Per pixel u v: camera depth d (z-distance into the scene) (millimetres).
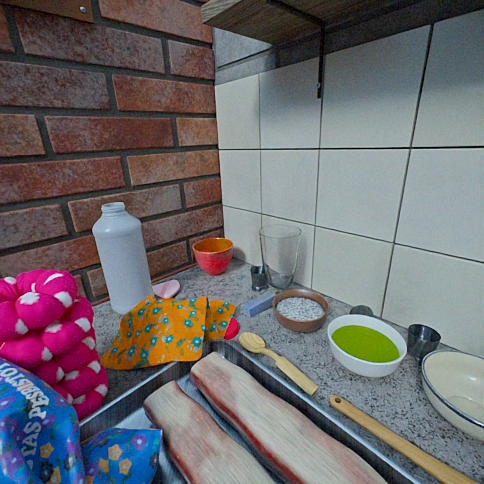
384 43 378
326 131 475
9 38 403
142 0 510
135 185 585
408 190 405
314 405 310
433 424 314
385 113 400
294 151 535
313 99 477
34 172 460
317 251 560
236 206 714
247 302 528
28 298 264
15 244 463
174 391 324
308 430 269
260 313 528
